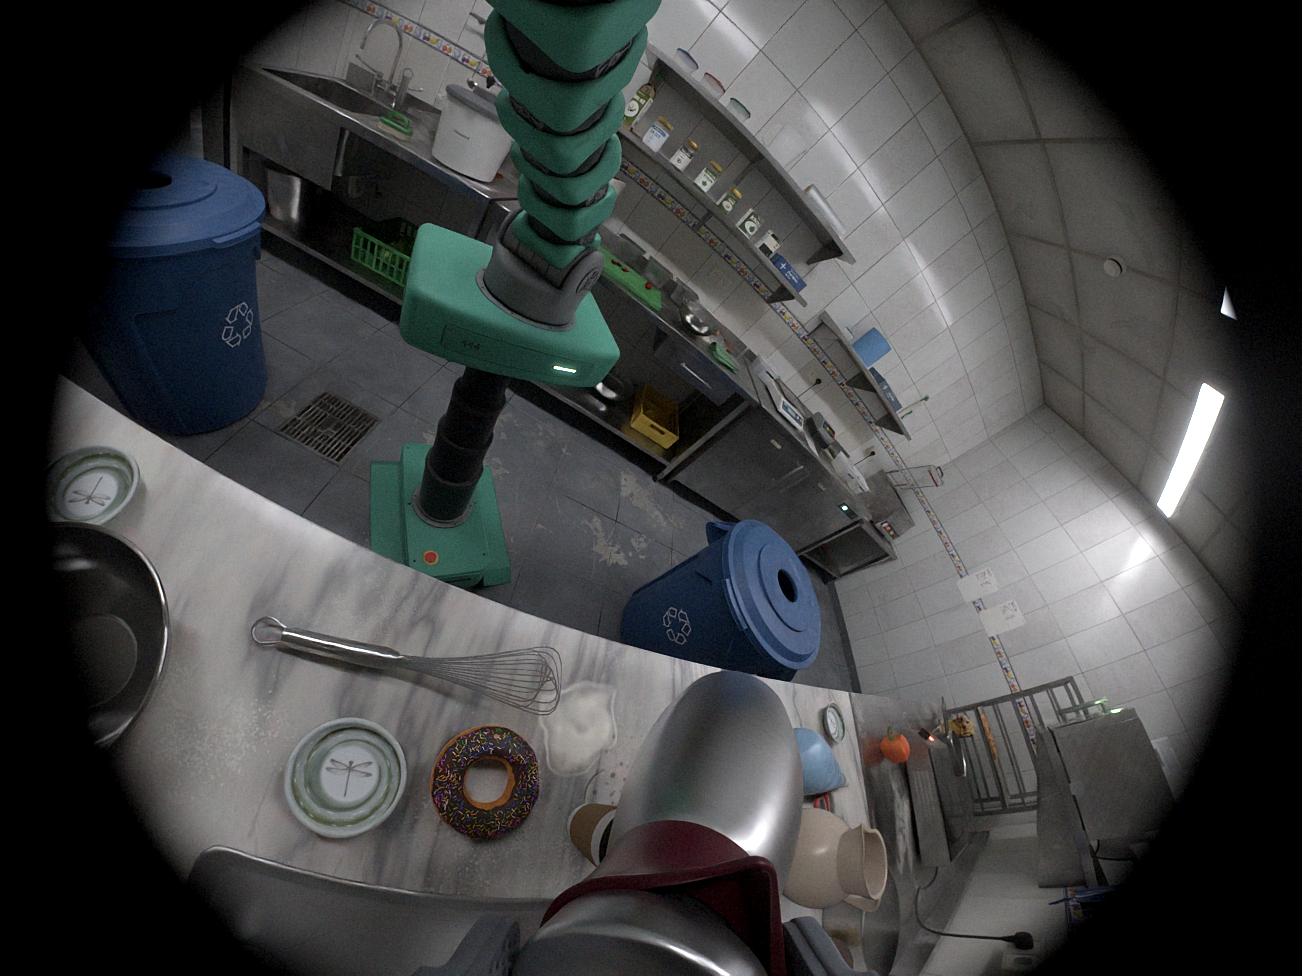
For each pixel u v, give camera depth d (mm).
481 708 287
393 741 208
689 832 86
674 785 113
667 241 1621
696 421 2217
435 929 150
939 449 2545
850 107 997
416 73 899
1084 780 542
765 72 945
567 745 318
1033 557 1763
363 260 1212
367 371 1216
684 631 1119
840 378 2176
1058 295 1162
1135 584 1139
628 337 2094
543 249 381
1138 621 1061
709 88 1028
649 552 1819
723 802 102
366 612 263
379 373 1254
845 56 830
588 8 88
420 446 1008
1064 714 743
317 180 817
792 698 603
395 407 1241
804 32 786
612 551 1653
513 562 1281
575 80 145
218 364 587
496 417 700
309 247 1040
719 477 2082
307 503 853
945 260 1449
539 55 122
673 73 869
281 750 162
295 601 223
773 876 53
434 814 208
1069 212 762
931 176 1142
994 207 1154
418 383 1376
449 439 699
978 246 1336
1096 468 1536
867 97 945
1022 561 1822
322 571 251
